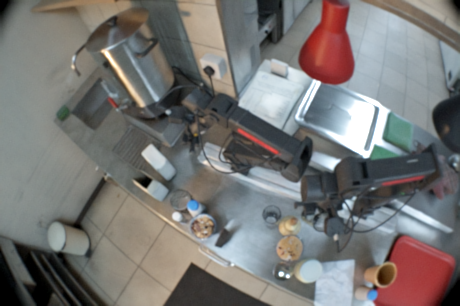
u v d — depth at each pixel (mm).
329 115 867
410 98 1978
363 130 817
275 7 2146
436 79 2044
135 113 991
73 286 1393
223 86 1049
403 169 402
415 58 2231
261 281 1483
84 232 1771
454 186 638
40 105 1163
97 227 1818
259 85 1036
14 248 1052
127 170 1041
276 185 878
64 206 1629
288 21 2387
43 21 914
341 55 584
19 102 998
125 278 1583
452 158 713
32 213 1309
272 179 890
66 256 1700
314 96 916
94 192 1922
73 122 1254
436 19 294
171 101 988
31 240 1322
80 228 1827
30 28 854
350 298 659
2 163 979
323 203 507
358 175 418
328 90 921
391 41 2403
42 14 881
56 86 1228
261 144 604
